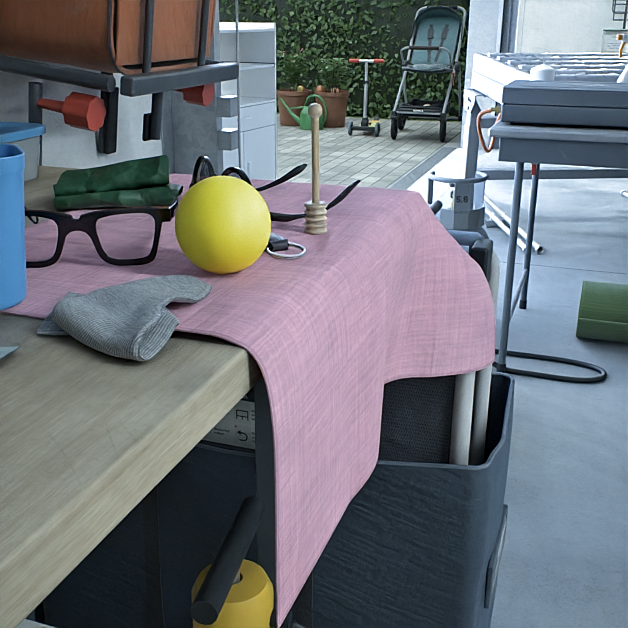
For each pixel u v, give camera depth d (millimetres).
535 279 3286
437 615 1109
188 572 1223
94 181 824
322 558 1138
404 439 1079
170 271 626
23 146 1083
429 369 943
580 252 3658
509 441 1259
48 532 320
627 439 2055
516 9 6072
